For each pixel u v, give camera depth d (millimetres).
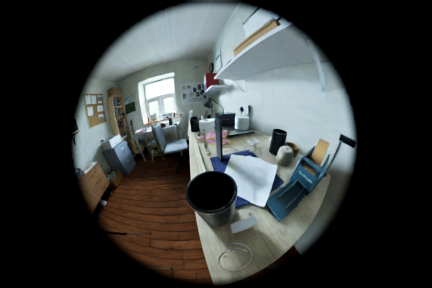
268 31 95
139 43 397
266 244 72
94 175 391
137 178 1212
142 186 1065
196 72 1785
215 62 1246
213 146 502
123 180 1065
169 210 787
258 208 165
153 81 1735
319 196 102
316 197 107
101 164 745
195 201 134
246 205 181
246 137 593
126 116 1627
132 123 1685
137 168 1490
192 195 128
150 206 773
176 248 359
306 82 200
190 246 409
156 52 851
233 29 430
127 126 1715
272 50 177
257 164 321
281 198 160
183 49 1054
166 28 357
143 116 1892
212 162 363
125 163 1217
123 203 636
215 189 174
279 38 91
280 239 69
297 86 266
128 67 818
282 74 324
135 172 1359
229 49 721
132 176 1232
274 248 55
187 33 595
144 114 1947
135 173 1330
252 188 224
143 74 1334
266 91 521
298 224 77
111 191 708
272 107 517
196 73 1799
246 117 648
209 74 1275
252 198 193
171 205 861
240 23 293
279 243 61
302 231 55
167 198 954
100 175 524
